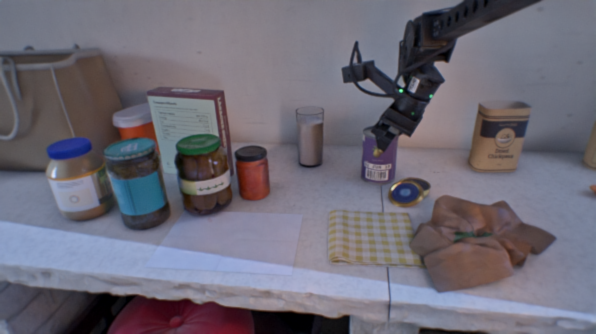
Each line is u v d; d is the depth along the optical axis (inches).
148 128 36.91
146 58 39.35
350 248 23.64
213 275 22.30
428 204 28.53
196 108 30.81
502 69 34.06
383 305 20.18
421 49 23.88
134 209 25.77
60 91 32.62
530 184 30.72
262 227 26.58
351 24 34.52
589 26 31.46
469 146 37.72
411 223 25.95
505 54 33.47
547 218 26.27
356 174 33.57
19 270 24.28
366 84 36.71
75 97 33.65
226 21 36.29
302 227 26.46
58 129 33.77
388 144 28.49
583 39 31.95
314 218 27.42
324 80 37.23
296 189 31.50
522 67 33.71
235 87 39.12
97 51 36.46
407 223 25.96
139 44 38.80
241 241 25.19
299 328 45.36
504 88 34.74
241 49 37.25
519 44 32.93
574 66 32.97
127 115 35.78
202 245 24.96
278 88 38.39
